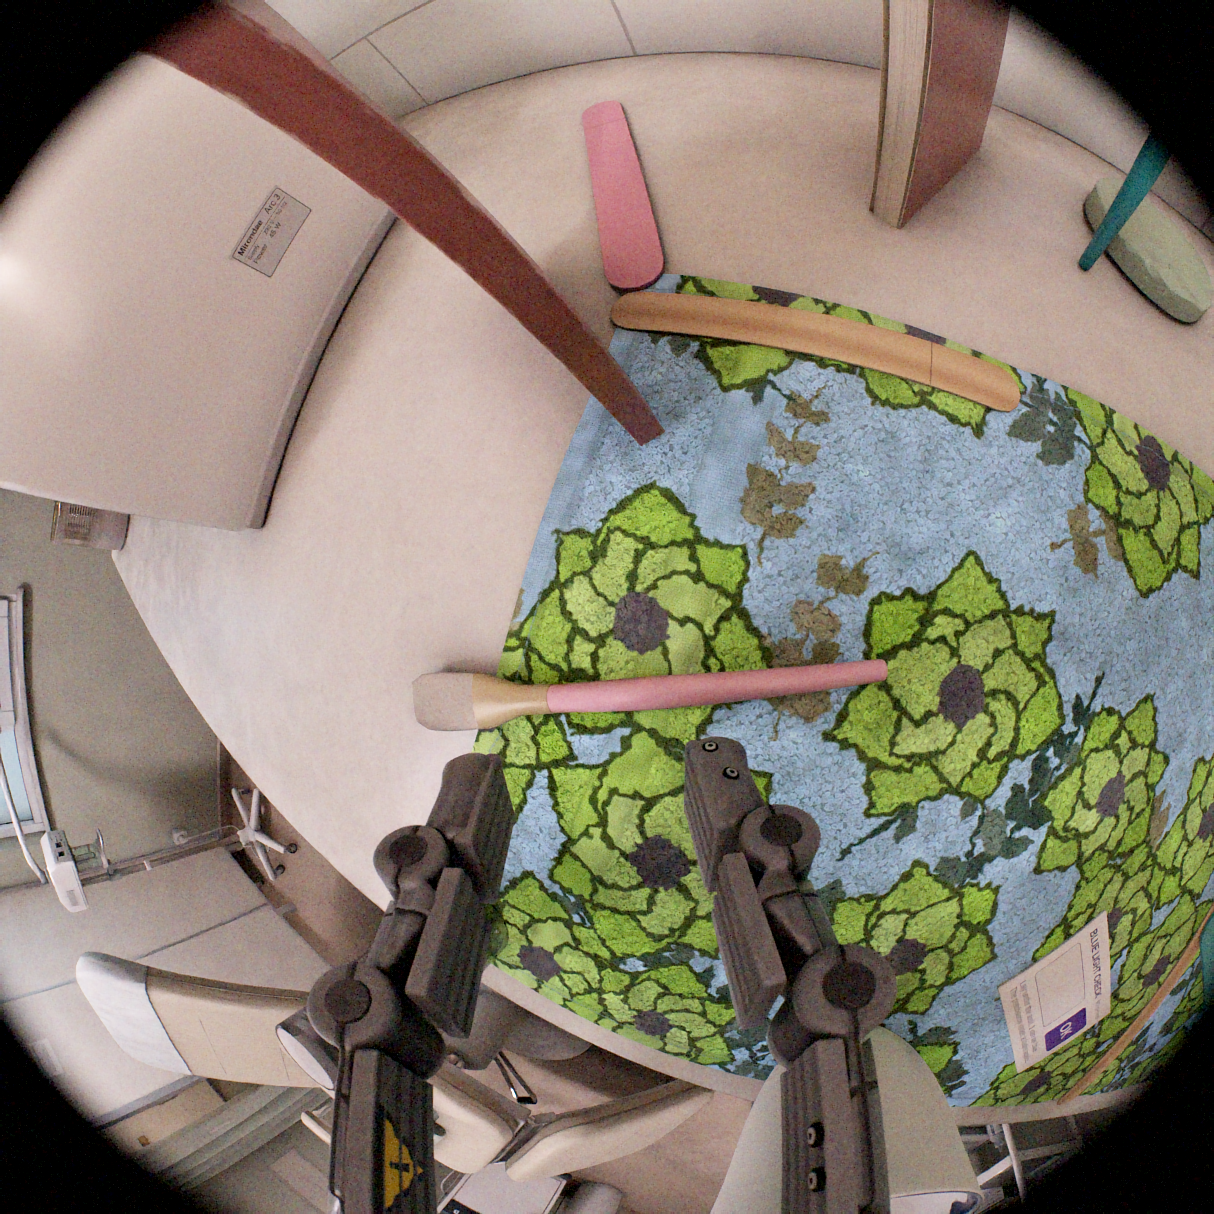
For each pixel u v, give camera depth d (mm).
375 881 189
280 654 214
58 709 855
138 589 331
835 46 101
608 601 147
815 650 126
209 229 116
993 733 105
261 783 225
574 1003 148
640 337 146
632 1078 1022
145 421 137
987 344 107
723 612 136
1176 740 72
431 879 68
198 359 149
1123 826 79
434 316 185
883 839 116
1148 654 81
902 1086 61
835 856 120
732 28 113
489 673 166
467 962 62
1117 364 84
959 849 106
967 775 107
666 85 149
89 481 120
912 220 113
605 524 149
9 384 64
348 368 205
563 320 81
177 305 125
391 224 204
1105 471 89
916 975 105
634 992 140
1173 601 76
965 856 105
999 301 104
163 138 64
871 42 86
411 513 182
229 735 239
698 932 133
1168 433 76
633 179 148
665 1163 943
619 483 147
